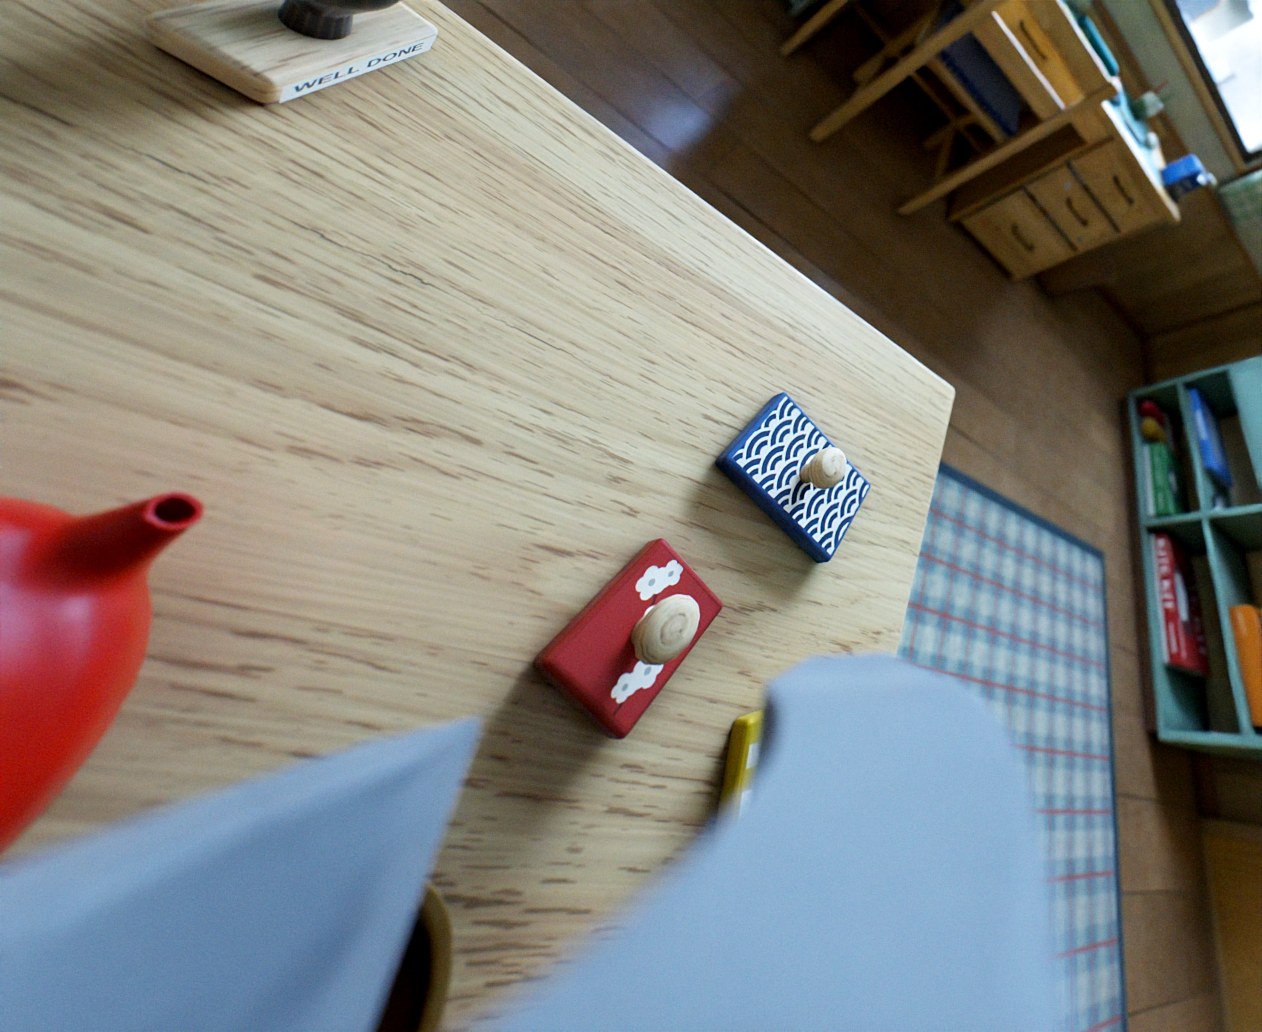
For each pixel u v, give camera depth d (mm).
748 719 187
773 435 238
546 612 163
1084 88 1223
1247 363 2060
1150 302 2773
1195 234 2417
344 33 167
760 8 1419
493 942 132
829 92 1519
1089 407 2072
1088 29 1584
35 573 87
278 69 153
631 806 161
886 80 1227
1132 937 1143
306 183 159
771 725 54
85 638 88
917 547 290
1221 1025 1254
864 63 1637
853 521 264
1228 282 2611
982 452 1410
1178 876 1349
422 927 107
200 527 123
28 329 116
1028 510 1463
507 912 135
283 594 128
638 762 166
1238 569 1812
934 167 1847
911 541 289
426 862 60
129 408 122
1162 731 1437
